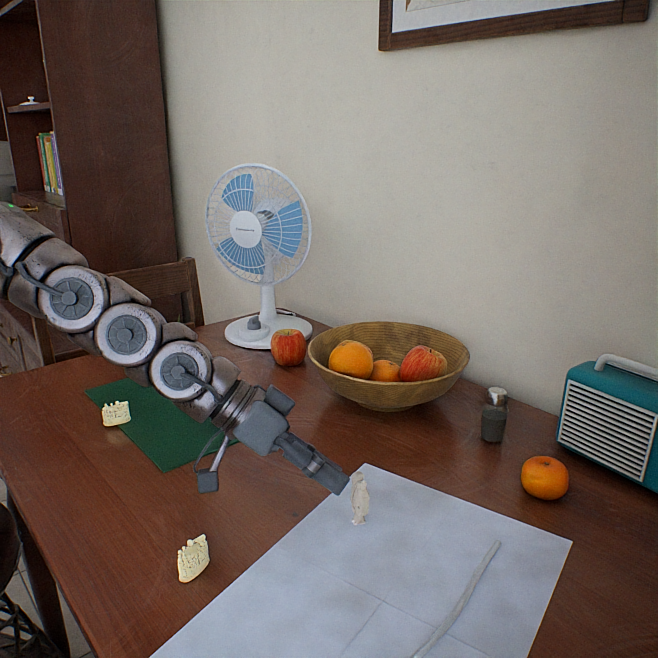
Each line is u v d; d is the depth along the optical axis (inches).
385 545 25.99
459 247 41.76
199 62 63.06
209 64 61.60
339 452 33.46
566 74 32.86
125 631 21.42
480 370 42.90
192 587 23.57
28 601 58.79
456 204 41.06
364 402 35.88
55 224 66.56
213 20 59.10
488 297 40.81
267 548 25.81
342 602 22.84
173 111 70.25
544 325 37.87
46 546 25.78
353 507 27.47
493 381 42.20
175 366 23.64
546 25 32.38
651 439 28.30
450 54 38.49
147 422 36.53
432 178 42.17
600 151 32.43
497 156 37.62
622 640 20.96
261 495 29.55
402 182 44.50
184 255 77.09
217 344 49.85
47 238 24.48
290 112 52.96
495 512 28.19
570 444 32.49
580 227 34.41
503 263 39.20
